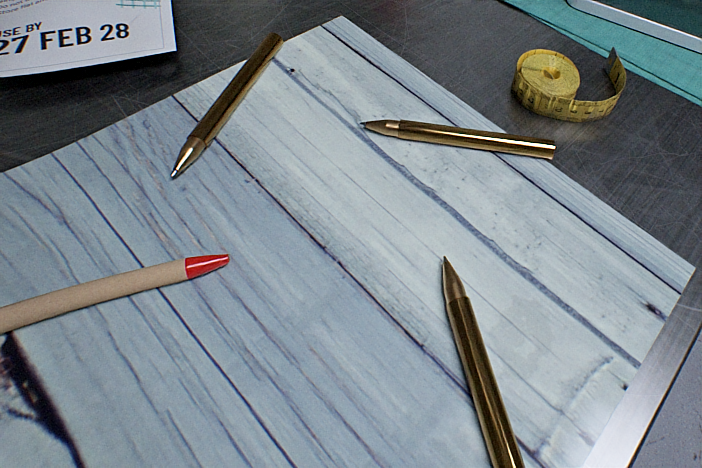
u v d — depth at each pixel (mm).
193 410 202
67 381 206
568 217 291
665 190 318
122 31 326
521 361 233
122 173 271
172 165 279
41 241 241
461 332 228
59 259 236
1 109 293
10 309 212
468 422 213
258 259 249
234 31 367
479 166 308
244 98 320
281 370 216
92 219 251
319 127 312
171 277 229
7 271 232
